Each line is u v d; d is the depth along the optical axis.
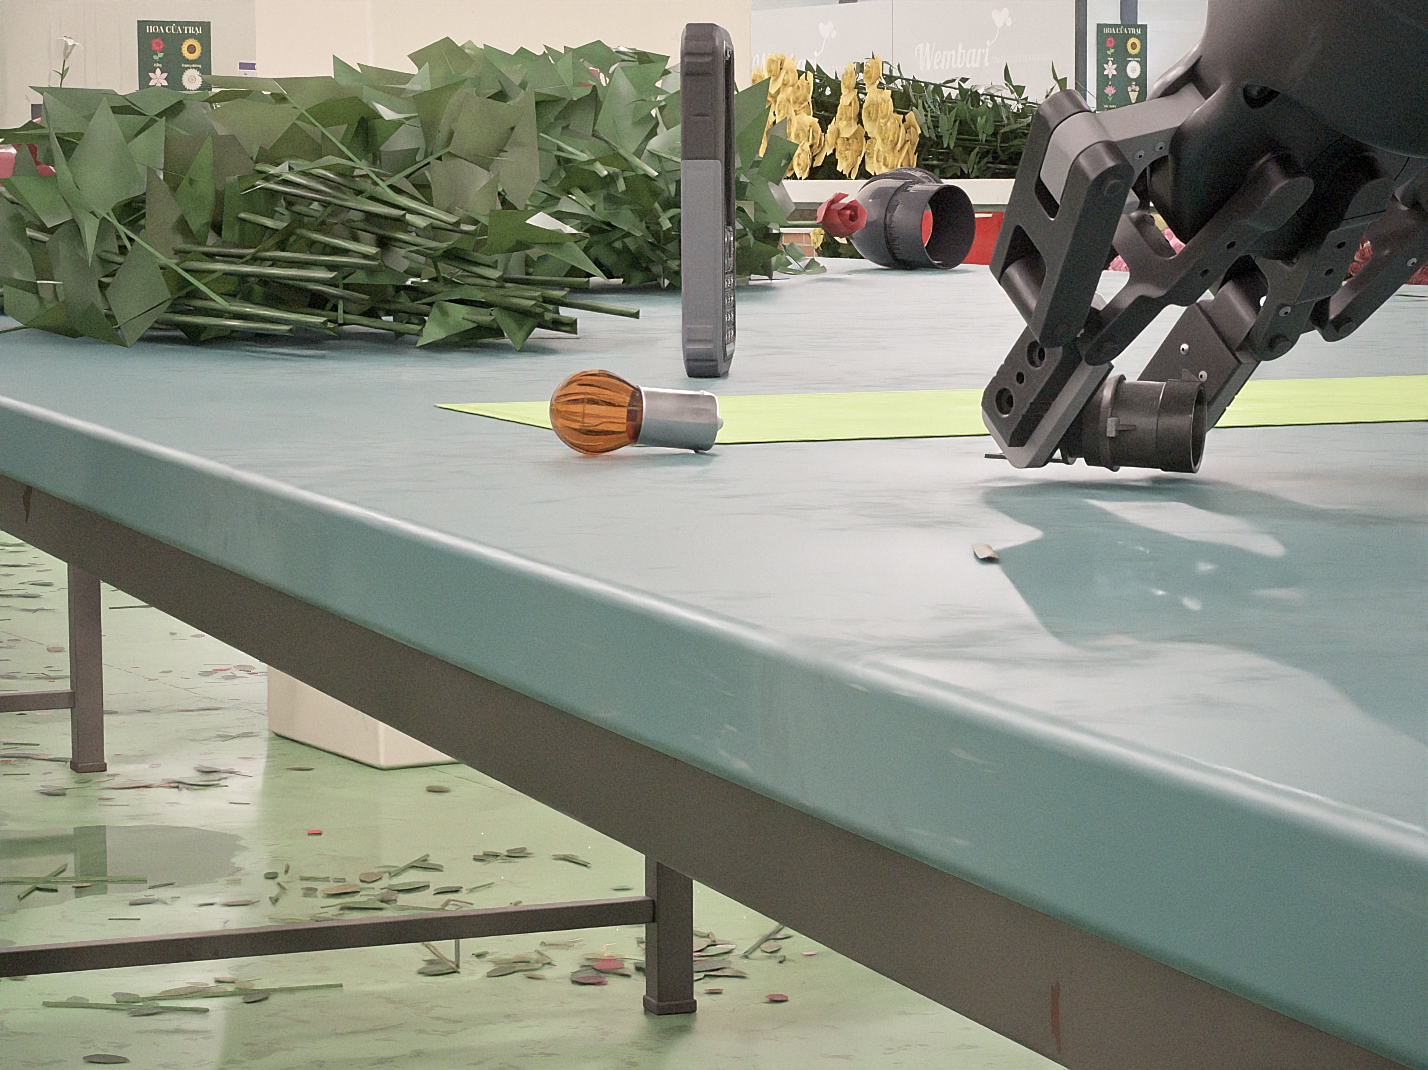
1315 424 1.061
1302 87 0.776
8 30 13.512
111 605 7.303
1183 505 0.802
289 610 1.021
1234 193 0.811
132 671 6.314
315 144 1.676
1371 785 0.432
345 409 1.157
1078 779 0.477
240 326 1.504
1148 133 0.790
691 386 1.275
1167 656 0.549
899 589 0.641
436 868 4.487
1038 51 15.485
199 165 1.637
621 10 5.312
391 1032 3.624
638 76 2.423
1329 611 0.605
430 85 2.313
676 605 0.623
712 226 1.316
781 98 7.816
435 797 5.005
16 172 1.843
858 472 0.897
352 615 0.817
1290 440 0.997
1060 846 0.482
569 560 0.693
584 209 2.200
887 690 0.535
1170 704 0.499
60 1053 3.544
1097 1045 0.558
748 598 0.628
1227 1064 0.519
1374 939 0.408
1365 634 0.574
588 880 4.405
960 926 0.603
